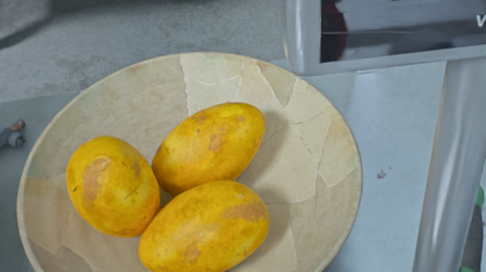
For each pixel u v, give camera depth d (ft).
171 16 7.171
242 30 7.027
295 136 2.265
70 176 1.950
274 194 2.216
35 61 6.802
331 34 1.090
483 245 2.168
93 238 2.084
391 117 2.491
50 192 2.100
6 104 2.557
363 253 2.157
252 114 2.152
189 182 2.111
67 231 2.054
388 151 2.398
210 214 1.964
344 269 2.125
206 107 2.361
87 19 7.162
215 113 2.139
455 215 1.461
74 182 1.934
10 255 2.172
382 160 2.375
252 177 2.275
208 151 2.097
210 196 1.998
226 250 1.959
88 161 1.920
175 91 2.362
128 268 2.045
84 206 1.935
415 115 2.495
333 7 1.057
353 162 2.091
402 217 2.235
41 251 1.939
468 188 1.411
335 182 2.109
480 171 1.398
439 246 1.532
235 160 2.125
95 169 1.909
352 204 1.995
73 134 2.223
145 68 2.346
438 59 1.159
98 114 2.279
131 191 1.934
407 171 2.345
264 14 7.168
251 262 2.063
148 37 6.985
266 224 2.018
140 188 1.954
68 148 2.199
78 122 2.241
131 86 2.333
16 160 2.399
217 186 2.030
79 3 7.316
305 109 2.272
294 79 2.298
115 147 1.948
